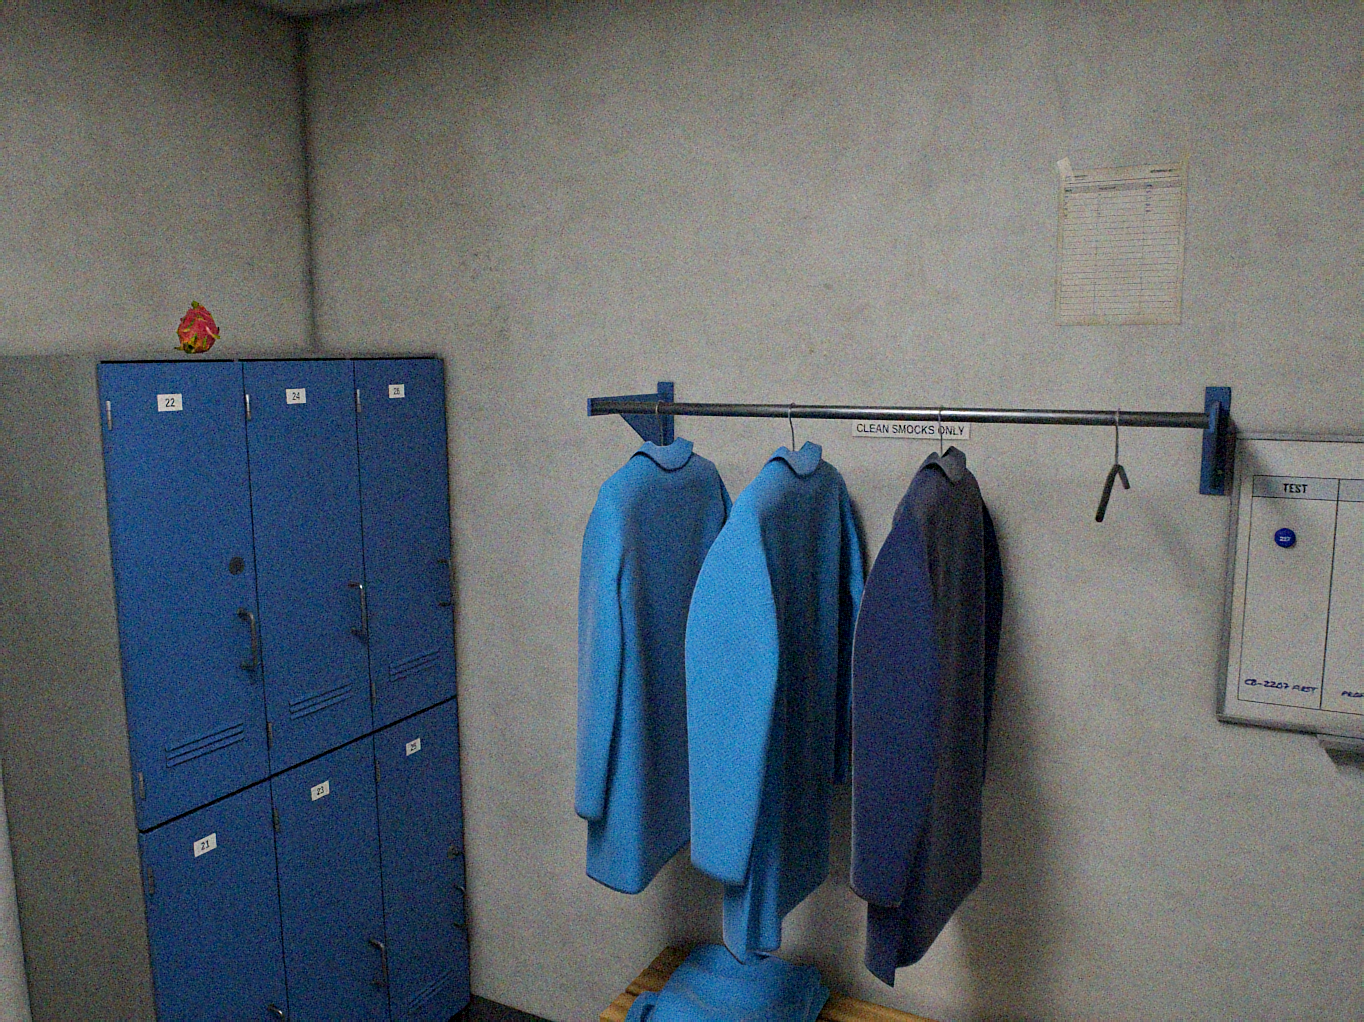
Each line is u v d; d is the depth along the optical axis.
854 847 1.667
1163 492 1.909
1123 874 2.028
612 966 2.634
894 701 1.600
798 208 2.158
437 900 2.701
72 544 1.919
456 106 2.516
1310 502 1.791
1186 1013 2.005
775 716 1.790
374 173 2.658
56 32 2.150
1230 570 1.859
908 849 1.613
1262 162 1.769
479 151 2.502
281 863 2.236
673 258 2.303
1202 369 1.853
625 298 2.371
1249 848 1.917
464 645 2.720
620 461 2.432
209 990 2.087
